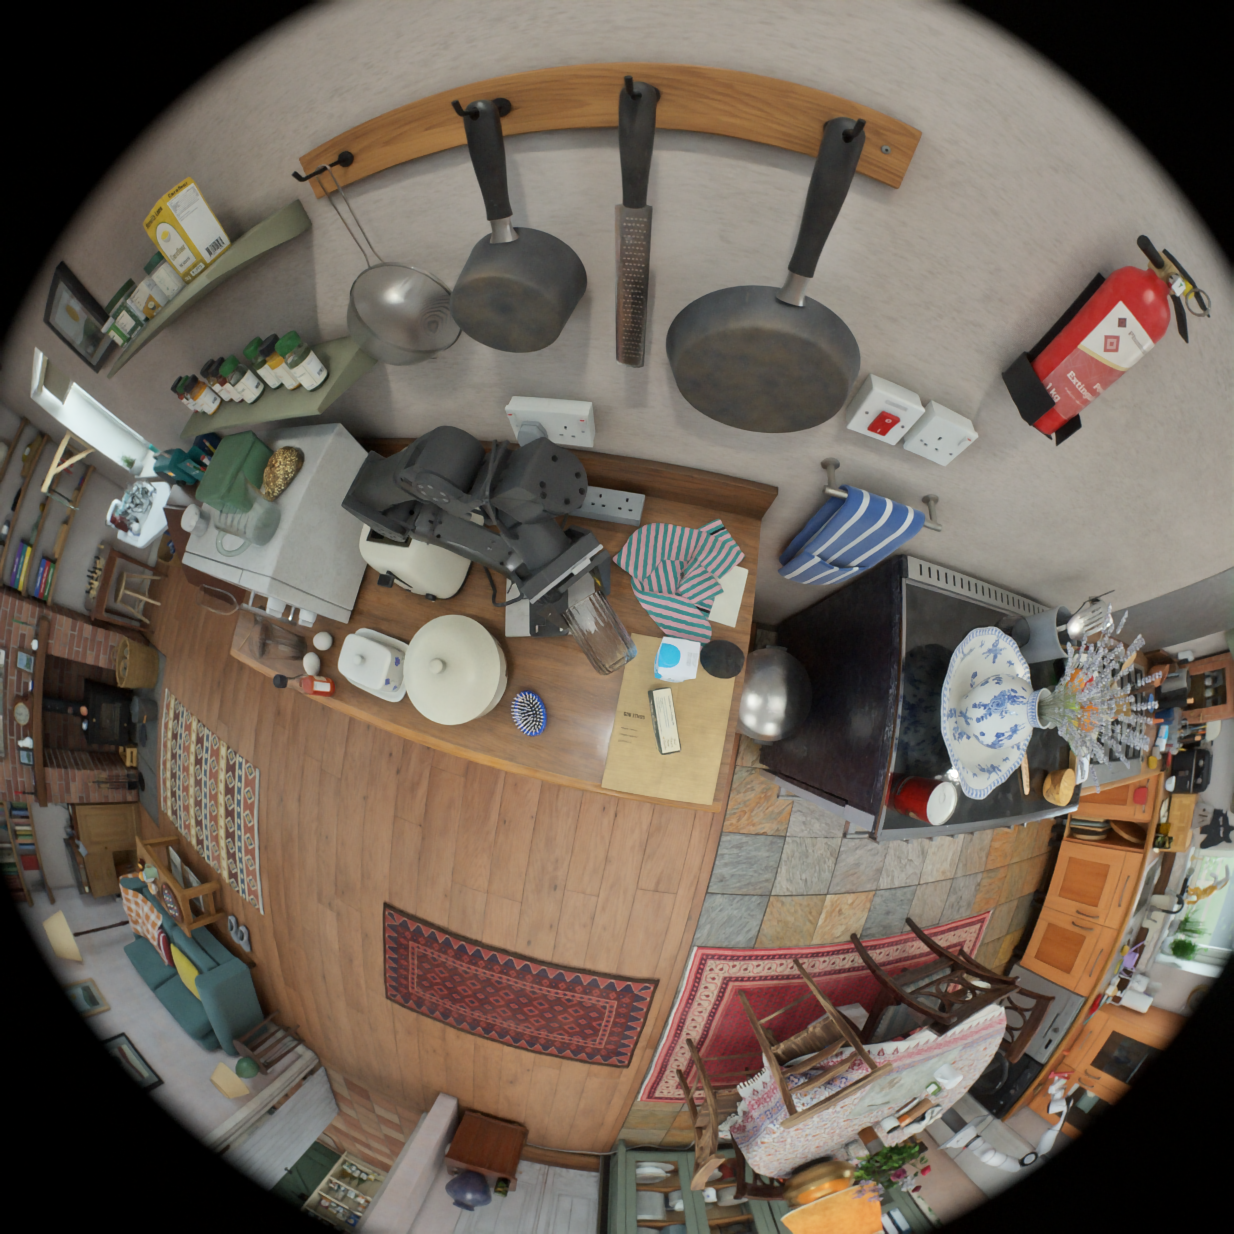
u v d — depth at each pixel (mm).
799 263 227
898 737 665
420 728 678
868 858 1400
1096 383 150
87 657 816
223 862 1199
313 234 216
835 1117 424
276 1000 920
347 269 291
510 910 1336
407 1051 986
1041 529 504
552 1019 1162
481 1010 1152
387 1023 1046
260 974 973
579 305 386
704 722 689
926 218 163
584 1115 911
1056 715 390
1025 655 667
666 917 1347
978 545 652
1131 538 353
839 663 988
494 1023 1130
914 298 256
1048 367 196
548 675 711
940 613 733
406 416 643
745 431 569
